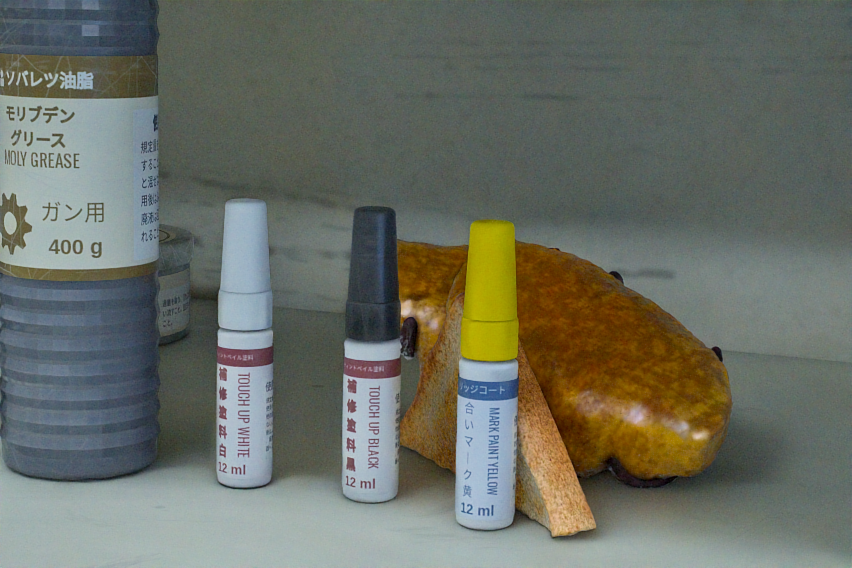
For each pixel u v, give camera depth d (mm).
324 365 846
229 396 630
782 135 879
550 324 660
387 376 614
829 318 882
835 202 873
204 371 827
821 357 887
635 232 915
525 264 685
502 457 588
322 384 805
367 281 609
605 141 914
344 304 984
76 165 620
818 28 865
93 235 625
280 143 986
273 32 978
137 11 623
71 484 637
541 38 920
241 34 986
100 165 622
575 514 583
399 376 620
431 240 959
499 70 931
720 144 891
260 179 994
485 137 939
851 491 649
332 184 977
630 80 905
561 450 597
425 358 726
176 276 887
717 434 628
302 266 991
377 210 608
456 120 944
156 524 592
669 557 569
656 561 565
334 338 911
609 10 904
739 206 892
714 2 883
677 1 890
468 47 936
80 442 636
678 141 899
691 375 646
